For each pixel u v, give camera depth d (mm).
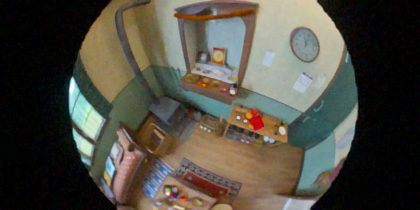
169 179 741
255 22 403
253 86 837
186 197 606
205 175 1114
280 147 1323
